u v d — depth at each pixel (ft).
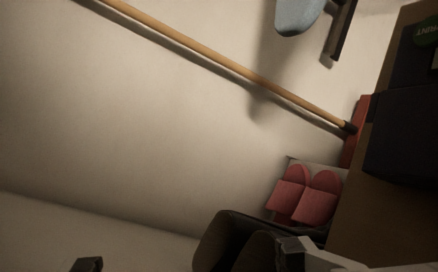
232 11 3.285
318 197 2.888
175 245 2.726
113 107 2.867
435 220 0.983
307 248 0.488
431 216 0.995
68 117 2.721
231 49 3.312
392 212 1.096
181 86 3.117
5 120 2.534
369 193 1.186
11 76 2.529
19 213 2.144
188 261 2.406
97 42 2.773
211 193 3.337
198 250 2.195
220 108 3.309
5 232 1.757
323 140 3.921
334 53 3.634
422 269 0.365
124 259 1.983
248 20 3.370
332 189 2.935
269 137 3.588
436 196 1.002
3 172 2.554
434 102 0.938
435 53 0.996
